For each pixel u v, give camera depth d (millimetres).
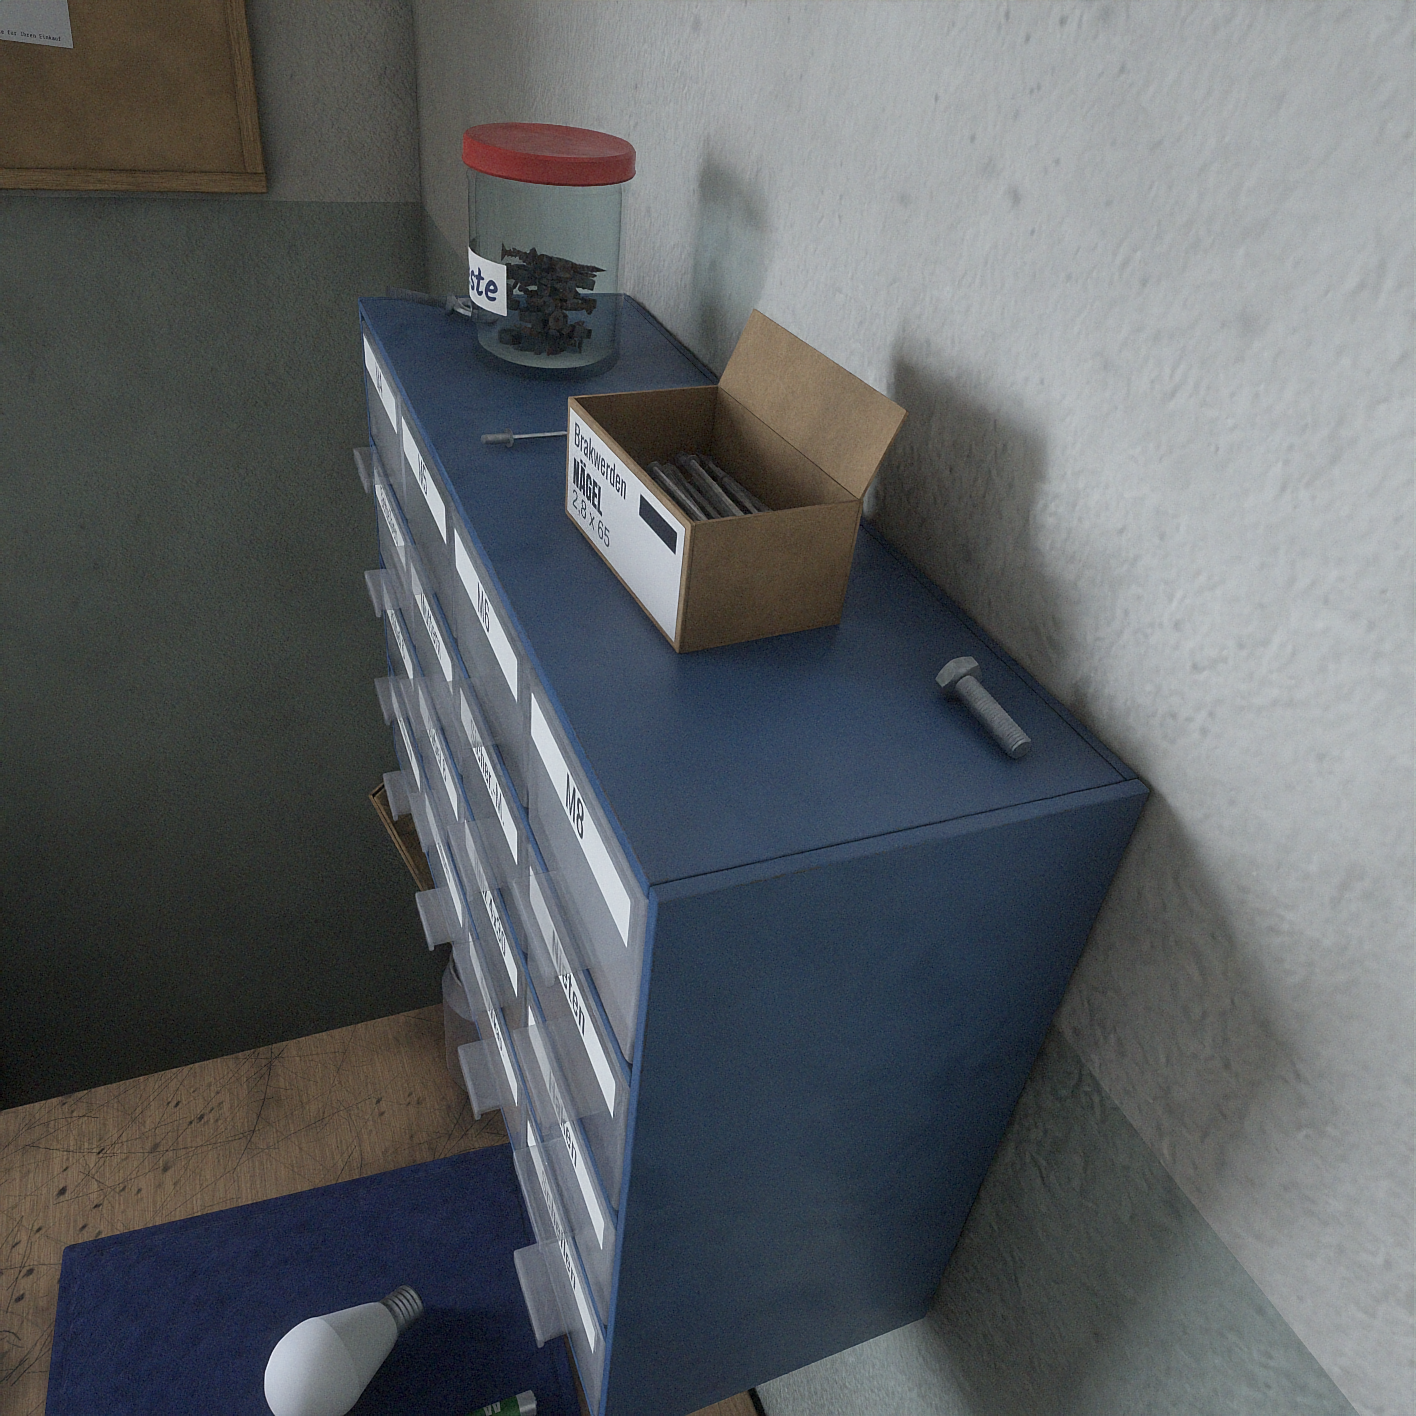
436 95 1052
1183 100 280
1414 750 249
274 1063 911
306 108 1111
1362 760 261
